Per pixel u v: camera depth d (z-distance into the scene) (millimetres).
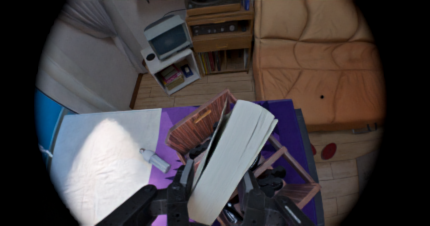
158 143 678
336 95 1137
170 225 72
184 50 1505
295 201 321
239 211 507
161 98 1833
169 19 1299
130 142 699
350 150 1261
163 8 1573
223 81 1814
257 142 130
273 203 103
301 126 622
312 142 1358
